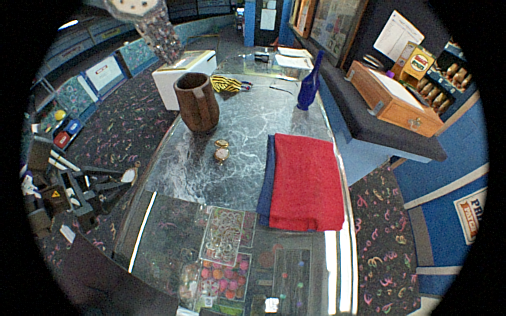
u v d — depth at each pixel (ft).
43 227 0.210
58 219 2.772
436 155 1.289
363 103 1.640
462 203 1.798
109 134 5.499
